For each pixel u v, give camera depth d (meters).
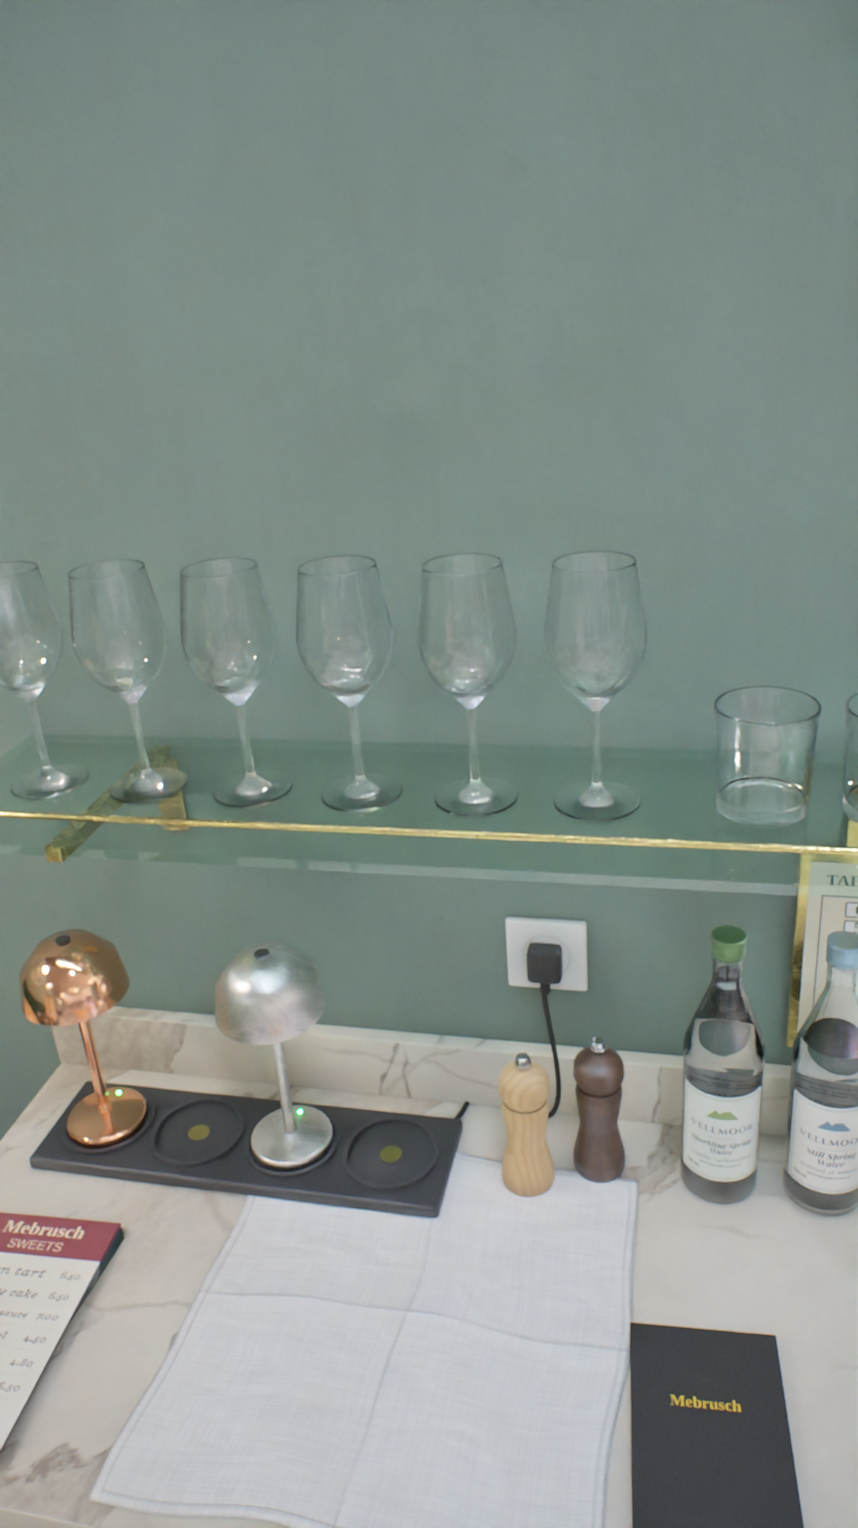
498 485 0.964
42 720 1.178
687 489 0.930
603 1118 1.092
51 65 0.904
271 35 0.858
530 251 0.881
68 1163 1.182
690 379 0.894
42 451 1.048
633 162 0.839
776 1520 0.804
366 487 0.992
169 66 0.884
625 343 0.893
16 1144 1.235
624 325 0.888
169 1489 0.868
